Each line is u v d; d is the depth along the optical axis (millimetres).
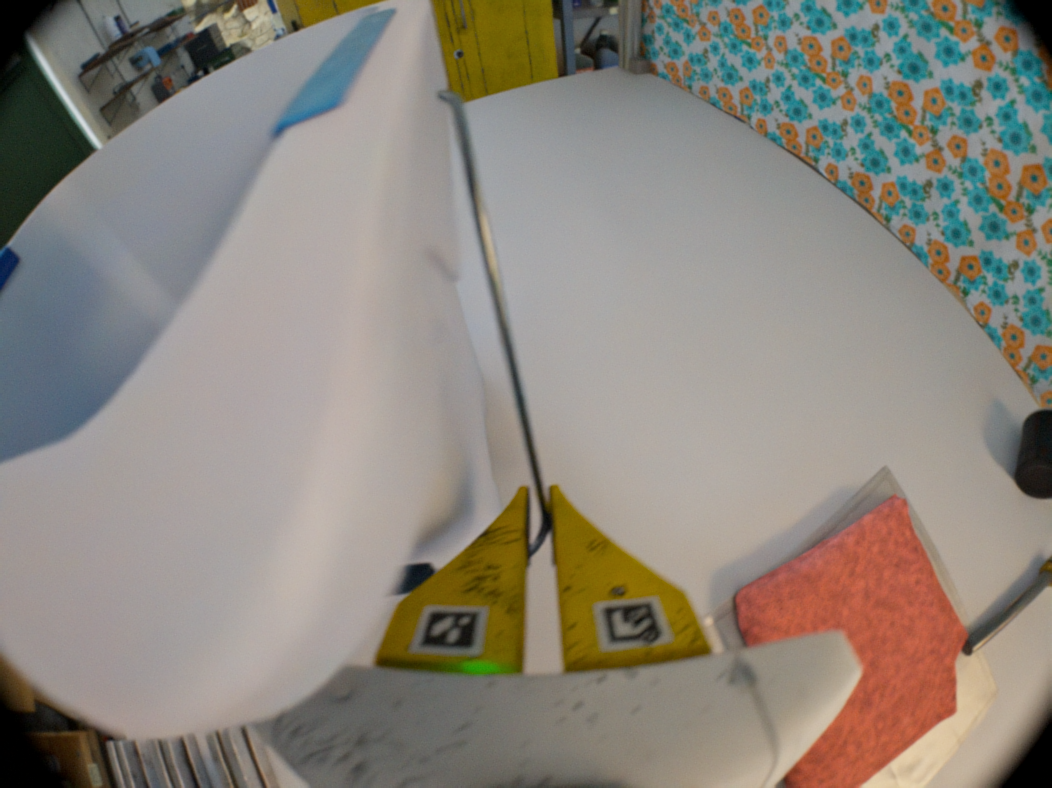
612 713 64
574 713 65
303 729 57
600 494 355
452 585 114
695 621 91
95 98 1293
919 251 451
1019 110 199
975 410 331
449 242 78
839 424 355
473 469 227
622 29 750
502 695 70
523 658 98
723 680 67
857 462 333
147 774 203
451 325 244
